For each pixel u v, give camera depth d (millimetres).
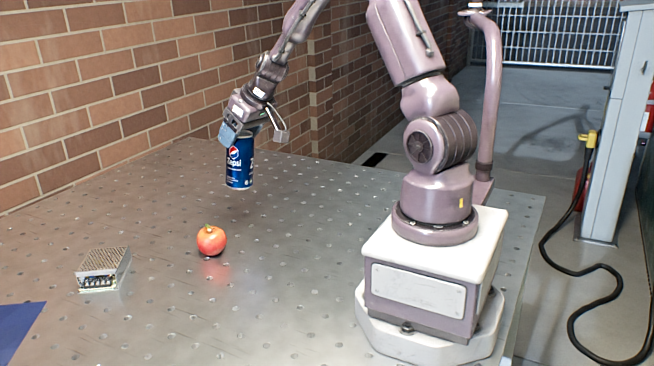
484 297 704
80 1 1496
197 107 2045
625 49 2169
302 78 2790
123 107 1706
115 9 1611
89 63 1558
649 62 2147
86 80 1559
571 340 1887
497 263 785
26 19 1360
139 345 785
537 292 2190
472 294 649
